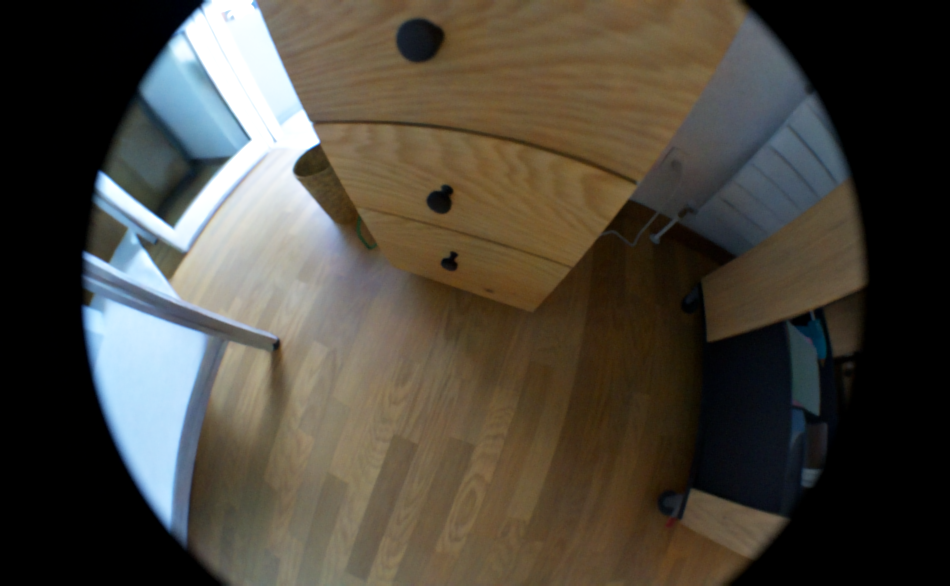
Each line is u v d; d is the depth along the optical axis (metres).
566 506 0.391
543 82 0.122
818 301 0.153
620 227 0.749
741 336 0.344
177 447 0.189
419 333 0.572
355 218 0.721
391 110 0.177
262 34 0.586
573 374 0.536
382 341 0.559
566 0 0.067
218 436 0.383
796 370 0.205
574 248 0.280
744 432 0.244
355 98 0.168
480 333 0.577
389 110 0.177
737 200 0.409
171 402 0.227
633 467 0.423
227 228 0.722
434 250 0.420
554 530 0.363
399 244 0.445
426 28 0.086
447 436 0.470
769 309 0.270
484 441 0.467
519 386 0.524
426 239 0.392
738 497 0.175
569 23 0.080
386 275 0.638
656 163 0.539
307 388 0.492
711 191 0.504
